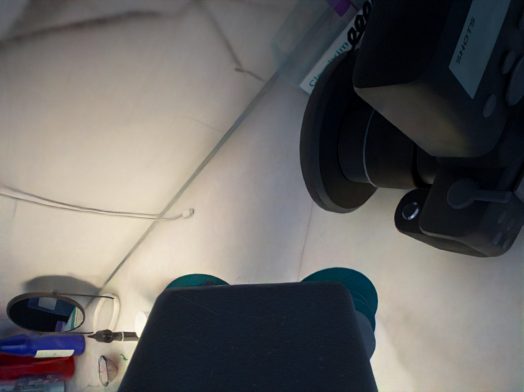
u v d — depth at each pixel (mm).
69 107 461
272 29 417
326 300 52
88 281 940
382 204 385
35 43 383
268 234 512
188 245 663
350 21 355
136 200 663
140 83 448
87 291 997
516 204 259
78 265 850
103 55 408
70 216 670
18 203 611
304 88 411
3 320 1076
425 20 142
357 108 298
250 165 526
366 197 370
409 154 272
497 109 185
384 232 386
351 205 362
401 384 389
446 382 354
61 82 429
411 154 271
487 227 247
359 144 300
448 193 246
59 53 397
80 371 1203
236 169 548
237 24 404
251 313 51
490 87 173
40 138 497
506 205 249
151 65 430
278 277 506
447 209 252
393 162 285
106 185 610
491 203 235
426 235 270
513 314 309
